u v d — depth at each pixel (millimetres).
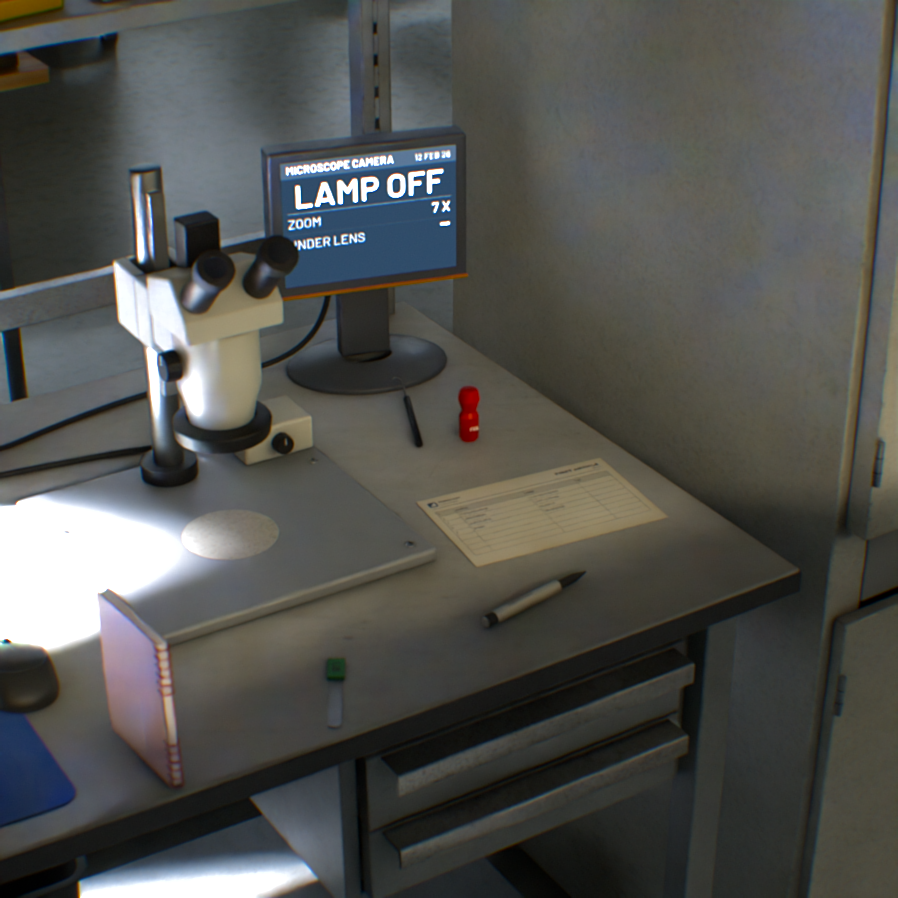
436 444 2049
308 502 1907
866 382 1792
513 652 1700
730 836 2190
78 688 1648
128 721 1558
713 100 1857
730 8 1794
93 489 1931
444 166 2098
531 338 2283
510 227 2256
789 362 1867
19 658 1622
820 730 2008
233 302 1695
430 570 1823
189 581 1776
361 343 2211
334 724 1602
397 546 1832
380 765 1708
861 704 1995
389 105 2217
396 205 2102
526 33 2112
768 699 2051
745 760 2122
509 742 1736
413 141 2073
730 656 1901
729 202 1881
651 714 1883
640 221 2023
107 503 1905
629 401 2136
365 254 2119
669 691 1829
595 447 2042
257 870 2432
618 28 1960
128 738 1572
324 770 1738
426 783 1700
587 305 2157
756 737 2090
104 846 1495
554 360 2251
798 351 1850
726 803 2179
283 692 1645
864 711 2003
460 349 2260
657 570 1821
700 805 1982
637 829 2376
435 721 1637
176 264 1838
